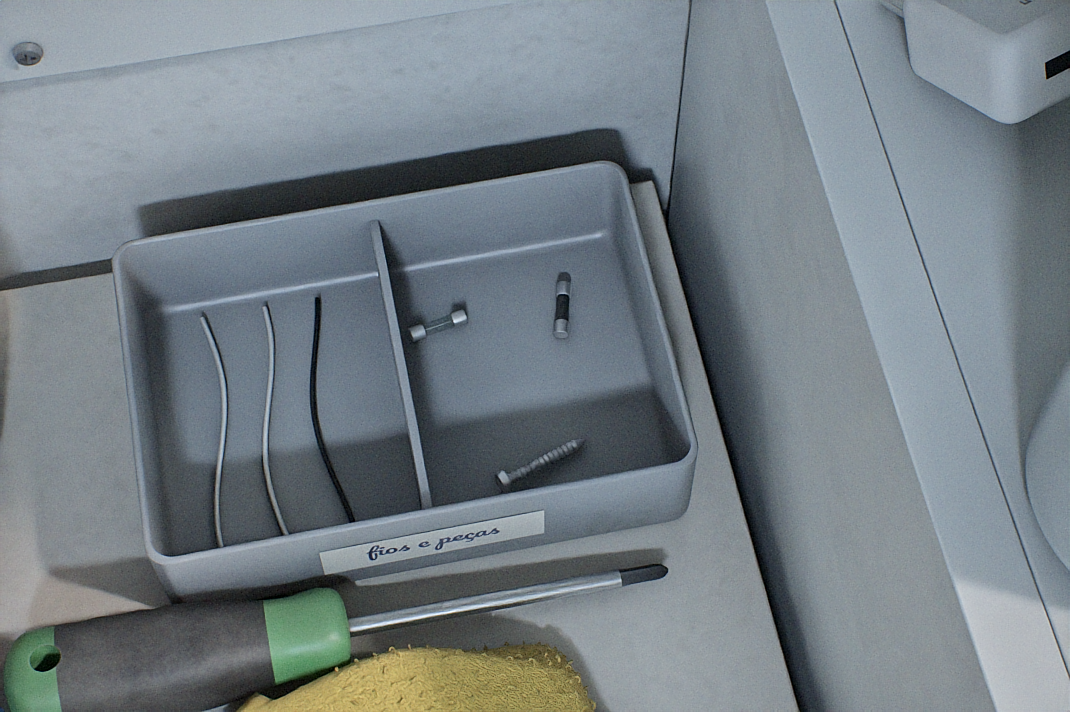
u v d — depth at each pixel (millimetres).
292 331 652
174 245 623
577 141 674
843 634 549
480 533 593
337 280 660
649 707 592
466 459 629
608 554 616
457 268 663
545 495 579
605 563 614
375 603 608
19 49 552
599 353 647
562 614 606
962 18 463
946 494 440
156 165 638
